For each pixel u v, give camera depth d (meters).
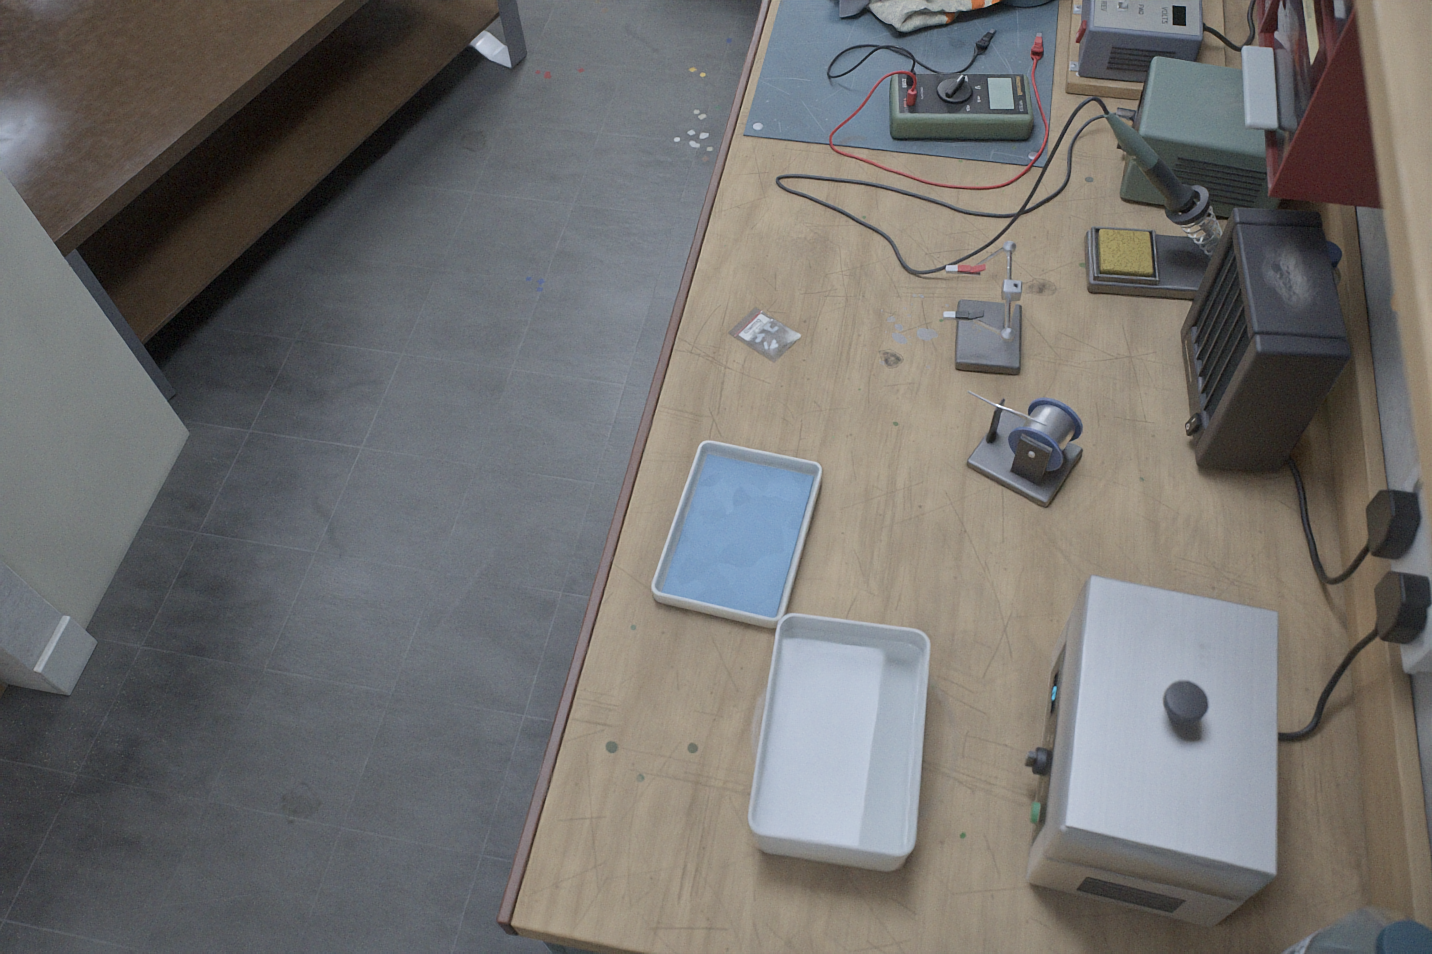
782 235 1.317
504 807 1.854
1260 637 0.875
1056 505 1.116
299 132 2.483
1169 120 1.250
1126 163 1.311
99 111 2.115
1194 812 0.808
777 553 1.091
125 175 2.022
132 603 2.076
